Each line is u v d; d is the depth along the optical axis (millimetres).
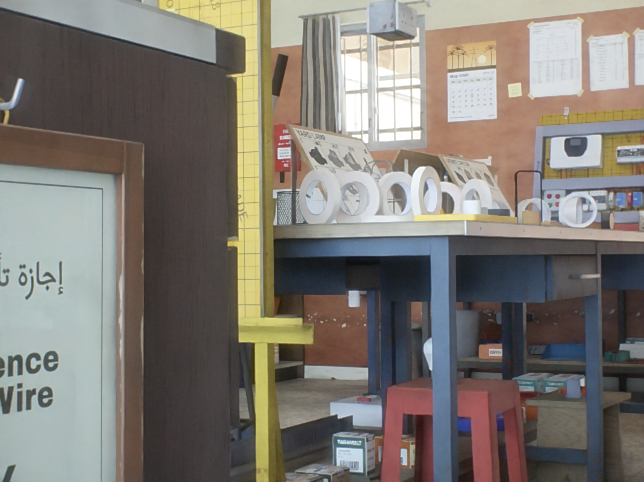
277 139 7288
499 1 6648
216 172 857
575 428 3547
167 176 802
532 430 3775
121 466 725
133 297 734
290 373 7139
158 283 790
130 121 766
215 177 855
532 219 3028
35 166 657
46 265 676
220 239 860
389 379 3637
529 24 6560
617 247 3558
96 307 716
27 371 662
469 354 6095
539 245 2861
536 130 6440
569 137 6325
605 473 3740
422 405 2606
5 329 646
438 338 2327
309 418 5389
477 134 6703
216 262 854
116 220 734
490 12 6674
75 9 719
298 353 7209
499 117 6641
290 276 3864
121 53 759
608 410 3737
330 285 3792
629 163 6199
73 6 718
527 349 6548
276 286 3889
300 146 3018
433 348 2332
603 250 3408
